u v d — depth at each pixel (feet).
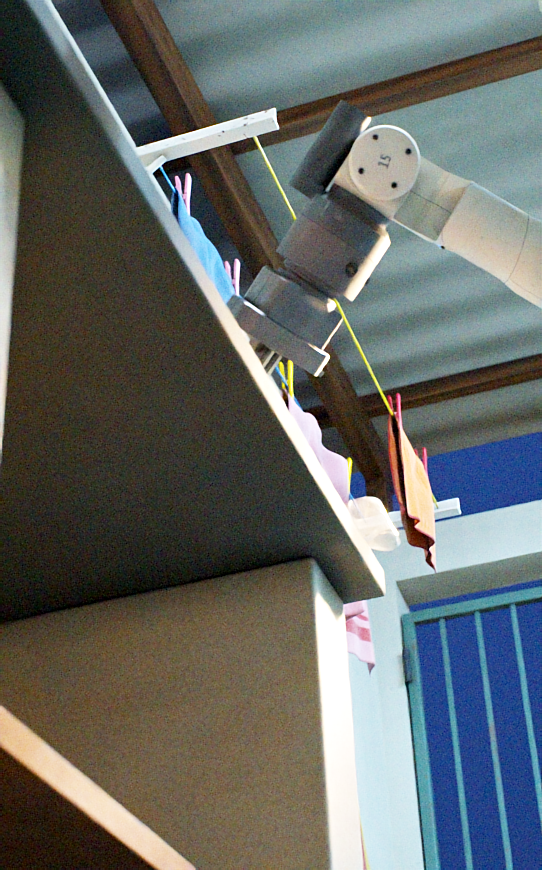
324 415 14.149
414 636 13.112
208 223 12.140
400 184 4.572
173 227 3.504
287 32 10.594
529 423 14.630
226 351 3.806
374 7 10.450
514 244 4.666
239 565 4.680
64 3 10.303
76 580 4.710
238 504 4.393
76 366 3.828
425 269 12.716
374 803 11.933
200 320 3.702
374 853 11.592
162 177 11.696
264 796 4.265
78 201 3.346
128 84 10.916
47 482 4.254
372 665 8.328
